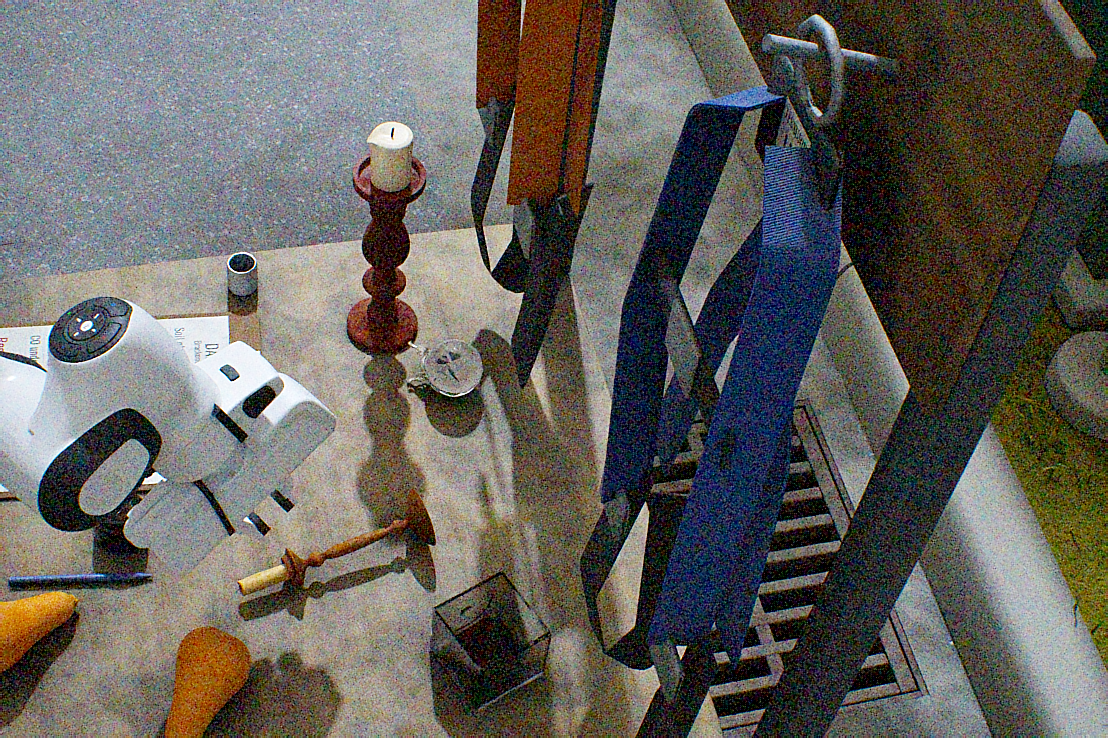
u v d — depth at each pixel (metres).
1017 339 0.900
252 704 1.498
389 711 1.510
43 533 1.586
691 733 1.528
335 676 1.527
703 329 1.187
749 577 1.151
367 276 1.736
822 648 1.161
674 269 1.143
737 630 1.186
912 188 0.915
